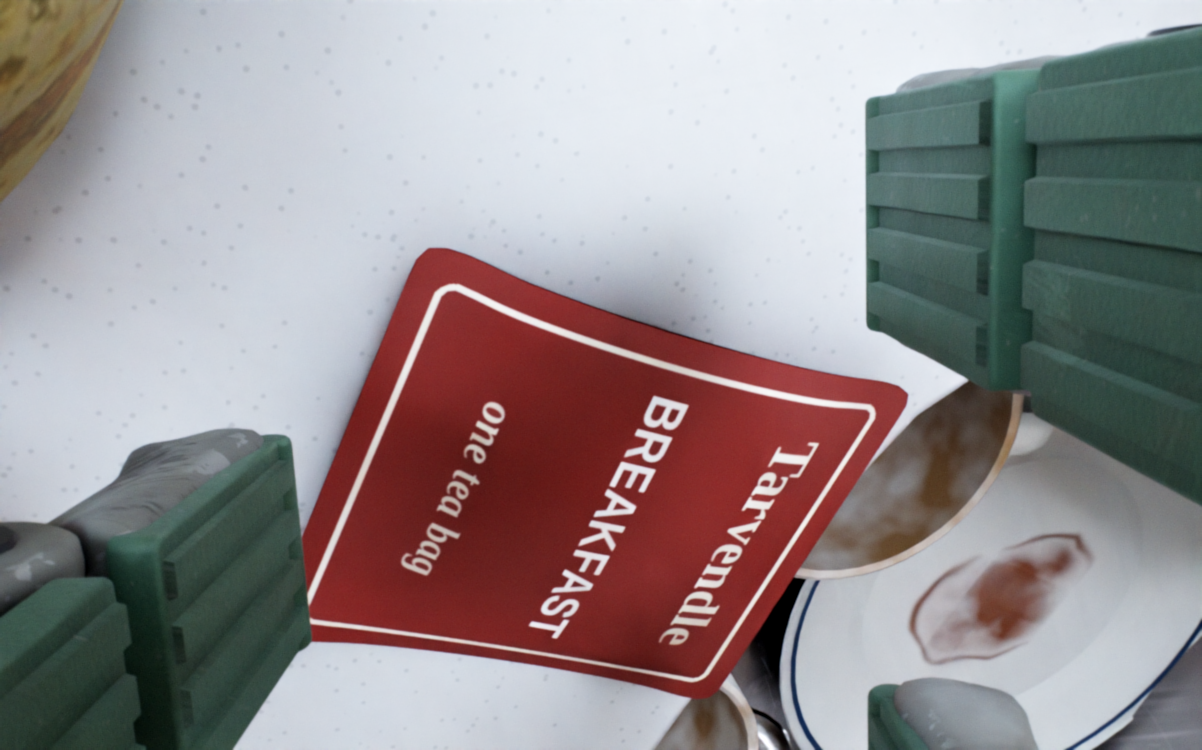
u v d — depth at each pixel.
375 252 0.135
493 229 0.138
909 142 0.084
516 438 0.142
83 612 0.064
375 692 0.166
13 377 0.130
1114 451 0.056
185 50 0.119
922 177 0.081
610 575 0.157
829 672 0.430
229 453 0.094
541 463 0.145
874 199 0.095
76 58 0.072
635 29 0.131
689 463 0.150
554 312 0.136
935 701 0.101
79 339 0.130
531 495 0.147
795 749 0.463
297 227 0.131
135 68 0.119
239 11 0.119
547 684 0.175
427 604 0.155
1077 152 0.058
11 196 0.121
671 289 0.148
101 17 0.072
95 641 0.064
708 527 0.158
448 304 0.132
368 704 0.167
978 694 0.103
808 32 0.137
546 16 0.127
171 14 0.117
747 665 0.432
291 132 0.126
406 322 0.133
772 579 0.171
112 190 0.124
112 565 0.075
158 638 0.076
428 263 0.129
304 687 0.162
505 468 0.144
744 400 0.148
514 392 0.139
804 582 0.419
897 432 0.170
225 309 0.133
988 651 0.459
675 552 0.159
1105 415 0.055
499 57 0.128
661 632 0.168
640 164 0.139
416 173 0.132
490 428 0.141
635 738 0.185
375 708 0.168
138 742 0.077
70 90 0.076
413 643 0.160
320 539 0.147
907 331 0.090
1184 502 0.440
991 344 0.072
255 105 0.124
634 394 0.143
